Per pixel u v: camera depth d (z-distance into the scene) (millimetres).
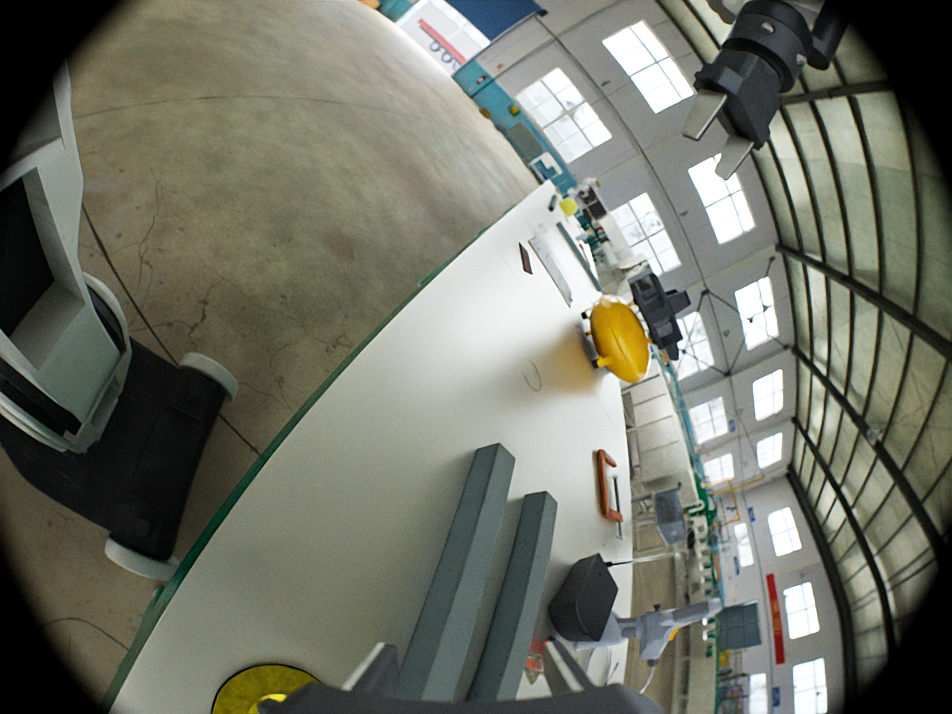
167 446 470
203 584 121
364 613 200
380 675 73
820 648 4933
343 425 272
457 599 235
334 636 170
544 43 6897
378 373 331
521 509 429
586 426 787
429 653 192
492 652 253
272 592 156
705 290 10717
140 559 309
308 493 218
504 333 611
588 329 1284
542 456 539
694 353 12805
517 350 626
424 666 182
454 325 484
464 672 229
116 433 381
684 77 6218
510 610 293
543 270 1076
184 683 68
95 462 315
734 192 8094
